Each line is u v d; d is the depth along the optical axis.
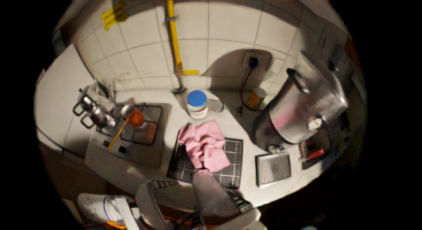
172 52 0.405
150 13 0.243
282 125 0.242
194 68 0.478
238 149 0.394
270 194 0.262
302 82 0.152
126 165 0.345
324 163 0.246
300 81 0.158
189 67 0.474
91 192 0.439
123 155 0.360
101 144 0.375
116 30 0.266
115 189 0.812
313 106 0.133
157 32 0.319
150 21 0.273
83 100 0.250
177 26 0.304
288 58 0.346
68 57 0.165
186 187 0.314
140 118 0.400
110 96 0.422
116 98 0.585
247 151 0.389
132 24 0.266
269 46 0.328
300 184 0.243
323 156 0.276
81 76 0.325
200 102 0.391
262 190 0.281
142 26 0.285
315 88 0.117
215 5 0.229
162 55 0.416
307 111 0.152
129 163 0.352
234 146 0.403
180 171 0.348
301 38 0.231
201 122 0.476
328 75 0.083
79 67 0.288
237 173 0.336
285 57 0.347
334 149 0.259
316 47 0.218
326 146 0.331
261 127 0.349
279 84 0.497
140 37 0.327
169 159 0.378
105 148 0.366
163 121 0.467
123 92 0.615
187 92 0.587
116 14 0.197
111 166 0.328
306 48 0.258
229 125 0.463
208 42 0.362
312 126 0.148
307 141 0.492
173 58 0.432
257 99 0.452
